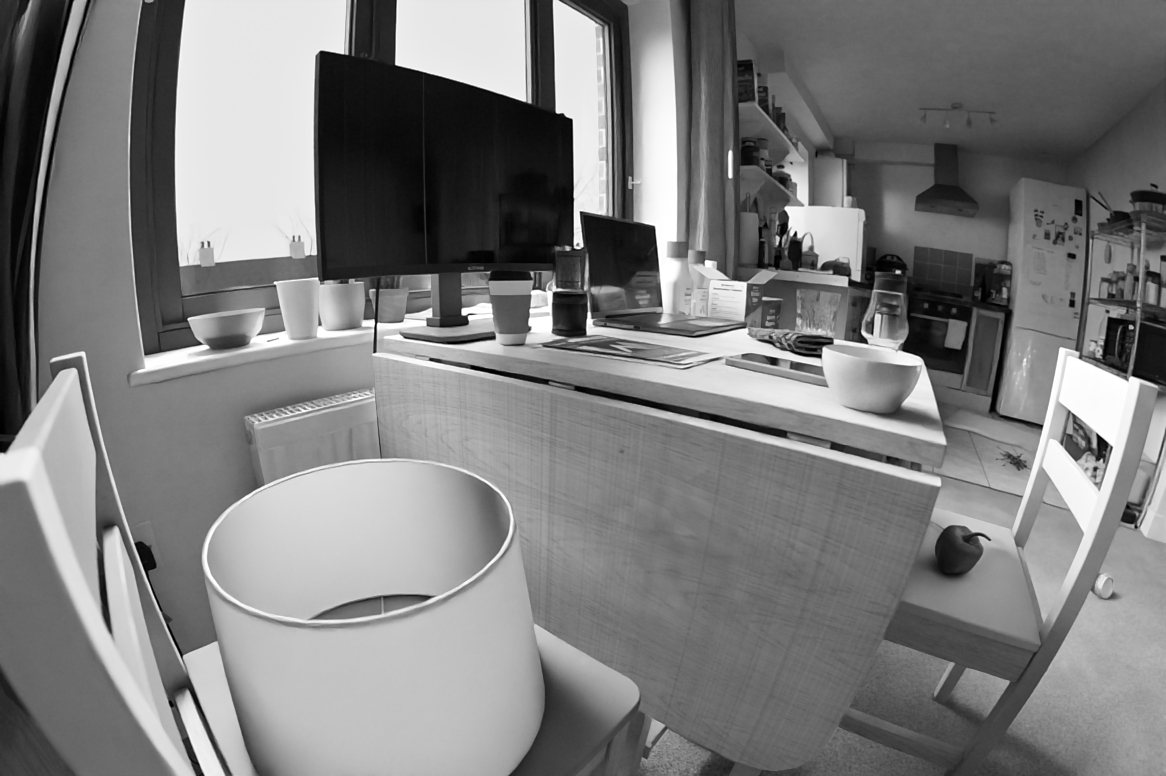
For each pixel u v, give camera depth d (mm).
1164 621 559
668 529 471
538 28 1290
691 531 452
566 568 591
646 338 768
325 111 523
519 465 609
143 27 582
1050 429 534
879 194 3567
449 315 833
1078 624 761
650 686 532
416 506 549
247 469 812
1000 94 1633
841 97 2590
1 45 270
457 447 695
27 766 455
